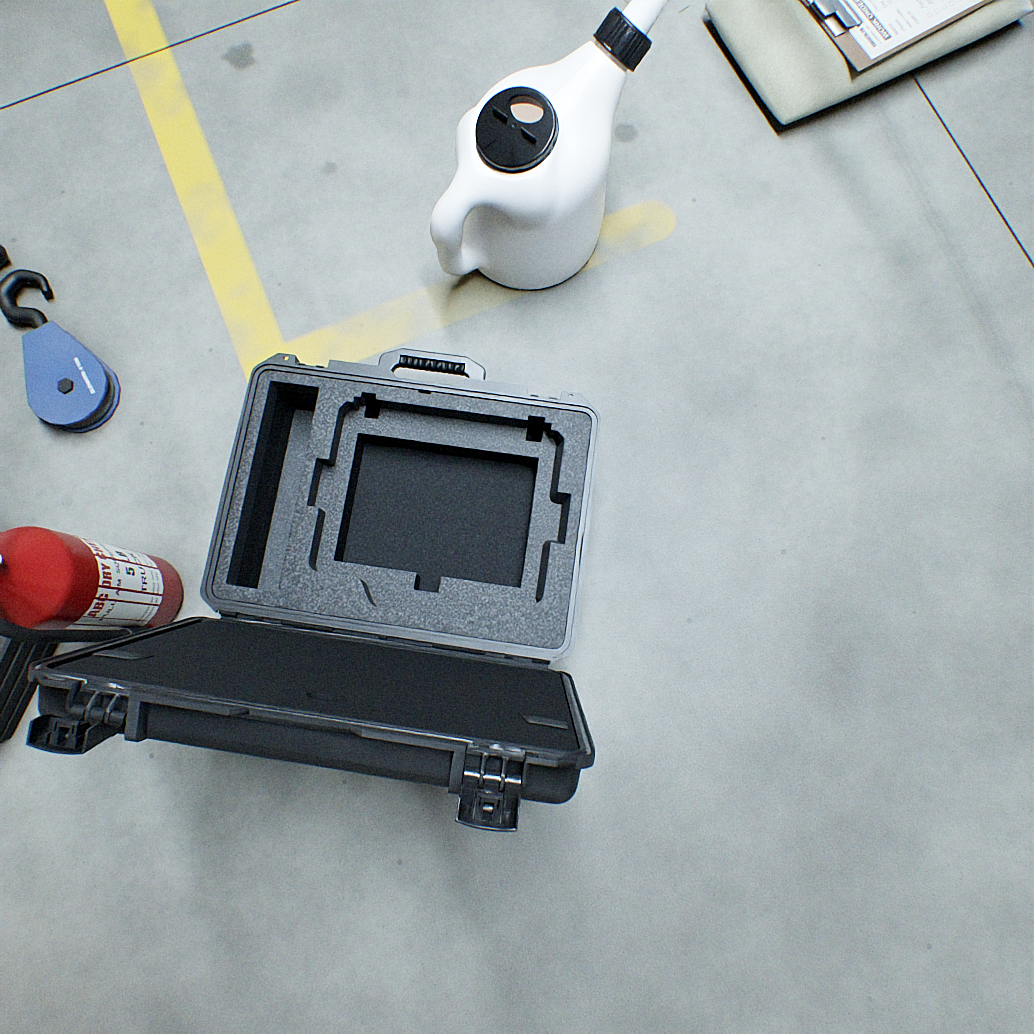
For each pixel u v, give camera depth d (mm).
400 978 901
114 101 1159
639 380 1054
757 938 906
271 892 923
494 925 912
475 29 1178
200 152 1138
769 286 1082
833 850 925
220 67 1169
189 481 1032
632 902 916
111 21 1190
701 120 1139
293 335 1075
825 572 996
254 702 556
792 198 1110
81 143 1144
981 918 907
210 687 583
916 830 929
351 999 897
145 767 955
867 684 966
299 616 866
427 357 950
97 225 1115
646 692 967
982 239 1093
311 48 1174
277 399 962
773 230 1100
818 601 988
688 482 1023
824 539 1005
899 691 963
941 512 1011
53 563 724
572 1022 889
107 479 1034
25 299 1092
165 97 1159
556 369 1059
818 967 898
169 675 599
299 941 911
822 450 1030
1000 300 1073
